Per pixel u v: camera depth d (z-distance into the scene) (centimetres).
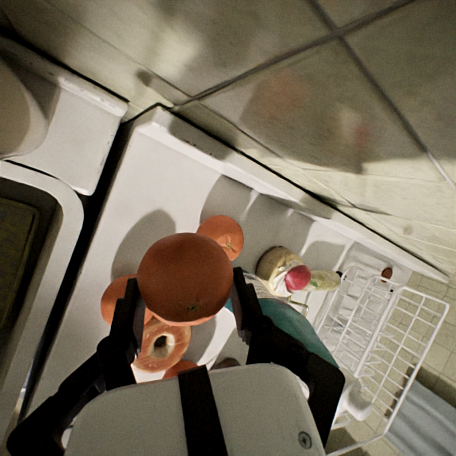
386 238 42.9
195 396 10.3
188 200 31.2
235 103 14.0
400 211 22.0
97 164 25.4
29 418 10.8
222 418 9.7
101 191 35.1
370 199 22.2
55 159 23.6
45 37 16.1
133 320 13.9
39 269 35.6
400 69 7.1
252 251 38.6
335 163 16.8
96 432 9.4
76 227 26.0
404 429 109.4
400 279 67.2
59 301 37.7
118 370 11.8
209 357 40.4
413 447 105.3
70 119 23.3
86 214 45.1
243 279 16.4
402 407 112.0
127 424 9.6
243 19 7.7
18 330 33.9
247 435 9.3
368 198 22.1
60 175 24.1
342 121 11.1
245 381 11.0
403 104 8.4
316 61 8.1
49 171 23.6
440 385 109.6
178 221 31.3
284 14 6.9
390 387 123.6
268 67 9.8
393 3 5.5
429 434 102.7
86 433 9.4
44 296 26.3
